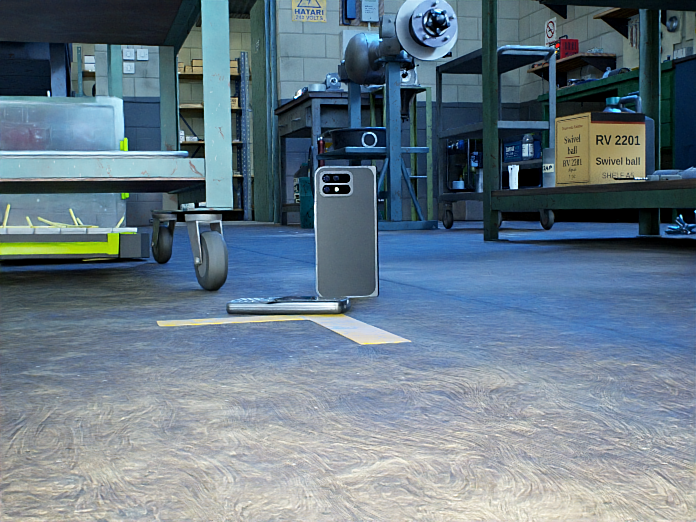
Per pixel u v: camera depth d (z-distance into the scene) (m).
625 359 0.633
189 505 0.332
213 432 0.441
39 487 0.356
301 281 1.379
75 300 1.130
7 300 1.144
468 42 8.318
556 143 2.583
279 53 7.881
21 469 0.382
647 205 2.129
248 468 0.378
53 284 1.396
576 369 0.597
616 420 0.453
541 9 8.027
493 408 0.485
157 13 1.606
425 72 8.222
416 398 0.513
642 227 3.157
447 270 1.575
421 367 0.613
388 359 0.648
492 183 3.000
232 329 0.827
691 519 0.309
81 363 0.652
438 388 0.541
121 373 0.608
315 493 0.344
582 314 0.901
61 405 0.509
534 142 7.224
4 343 0.760
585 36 7.333
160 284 1.363
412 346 0.708
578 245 2.510
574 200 2.448
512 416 0.465
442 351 0.681
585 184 2.459
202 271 1.234
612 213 7.033
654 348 0.680
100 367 0.633
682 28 6.145
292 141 7.929
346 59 5.032
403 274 1.494
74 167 1.186
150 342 0.752
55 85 3.395
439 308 0.975
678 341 0.713
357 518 0.315
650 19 3.127
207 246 1.210
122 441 0.427
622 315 0.888
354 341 0.740
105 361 0.659
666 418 0.456
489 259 1.892
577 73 7.468
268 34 8.035
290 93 7.905
